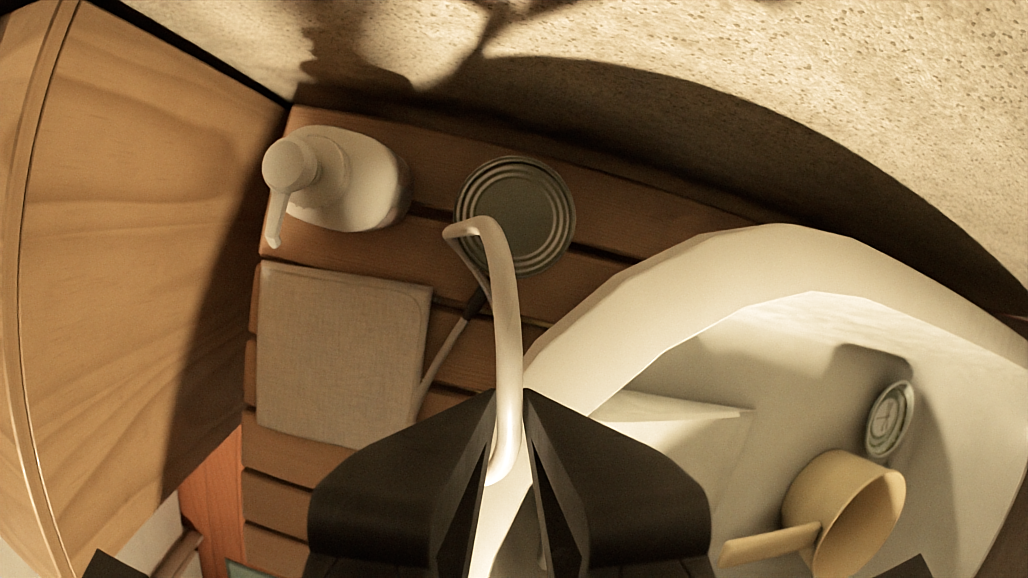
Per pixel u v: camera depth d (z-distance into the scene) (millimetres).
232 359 497
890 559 414
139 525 285
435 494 72
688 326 182
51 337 181
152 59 226
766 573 462
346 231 299
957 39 72
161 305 324
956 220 214
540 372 180
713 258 180
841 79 140
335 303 394
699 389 418
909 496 445
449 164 394
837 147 212
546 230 298
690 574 61
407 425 329
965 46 71
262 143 458
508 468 141
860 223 359
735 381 420
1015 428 278
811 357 425
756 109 211
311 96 456
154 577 827
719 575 453
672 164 410
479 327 413
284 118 496
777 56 148
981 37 61
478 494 113
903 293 191
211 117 337
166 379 345
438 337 411
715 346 414
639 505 67
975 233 212
